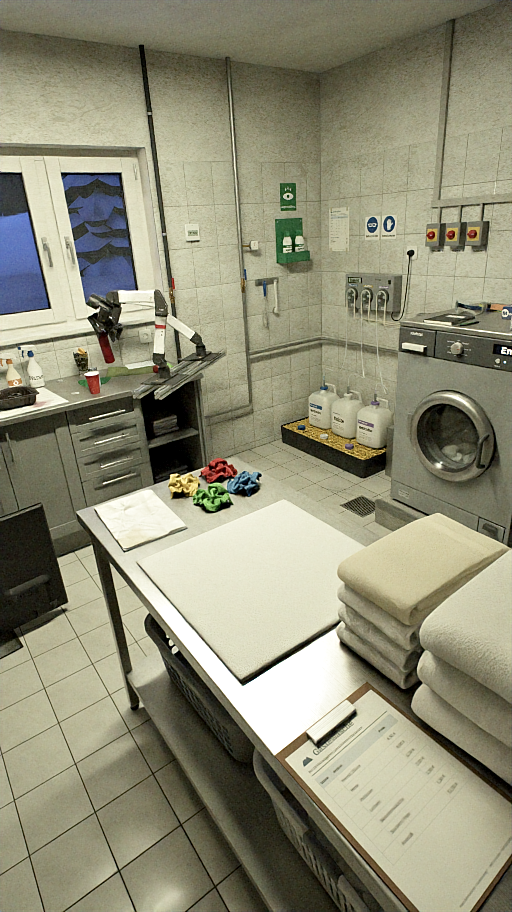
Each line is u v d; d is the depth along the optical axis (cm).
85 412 271.8
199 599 118.3
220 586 122.2
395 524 292.8
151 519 153.2
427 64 290.7
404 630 87.4
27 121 263.7
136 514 156.7
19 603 229.2
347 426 384.6
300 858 129.1
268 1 235.4
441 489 267.0
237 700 93.5
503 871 66.6
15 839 155.9
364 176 347.1
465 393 239.1
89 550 297.7
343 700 91.8
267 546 136.2
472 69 272.0
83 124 278.8
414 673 93.5
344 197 366.2
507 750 74.4
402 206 329.8
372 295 358.4
